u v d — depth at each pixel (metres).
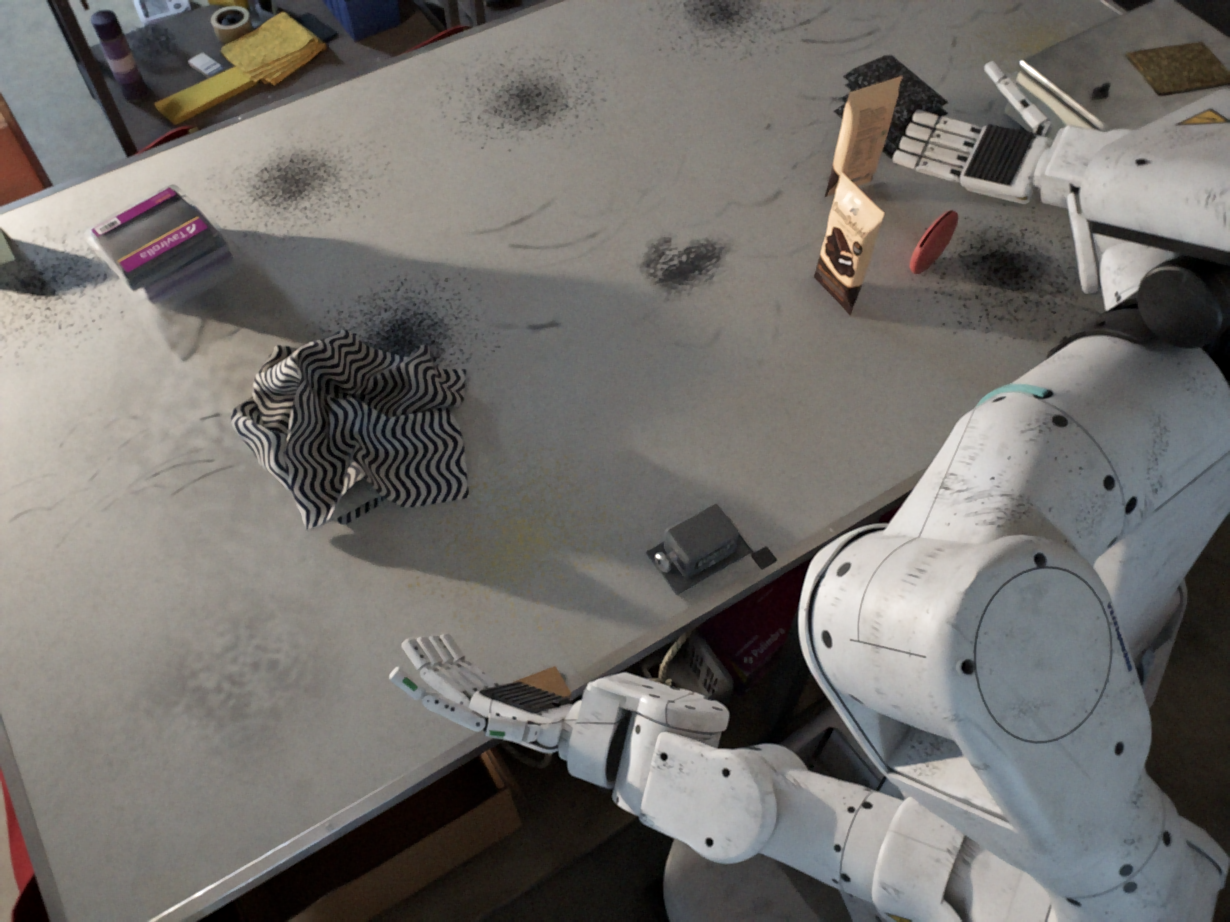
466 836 1.565
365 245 1.391
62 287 1.352
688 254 1.382
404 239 1.397
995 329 1.315
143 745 1.028
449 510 1.173
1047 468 0.521
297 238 1.398
